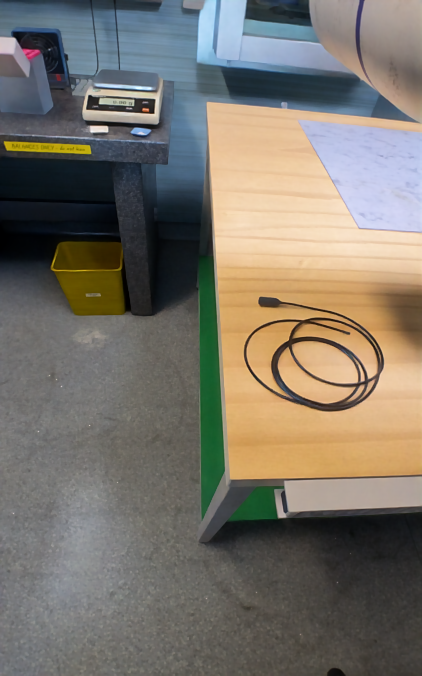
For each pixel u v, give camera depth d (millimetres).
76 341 1414
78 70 1275
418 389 408
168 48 1235
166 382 1326
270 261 545
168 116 1030
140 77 1012
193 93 1362
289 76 1328
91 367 1340
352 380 408
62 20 1149
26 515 987
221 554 968
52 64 1062
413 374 422
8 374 1286
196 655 817
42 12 1127
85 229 1863
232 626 861
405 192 748
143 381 1320
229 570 944
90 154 914
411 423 377
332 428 365
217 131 890
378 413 382
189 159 1583
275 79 1335
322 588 933
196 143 1526
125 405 1248
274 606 897
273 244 576
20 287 1587
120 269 1302
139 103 932
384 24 174
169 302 1608
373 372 419
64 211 1462
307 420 369
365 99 1406
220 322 451
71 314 1507
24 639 805
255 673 803
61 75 1090
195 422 1229
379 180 776
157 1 1088
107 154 917
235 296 485
